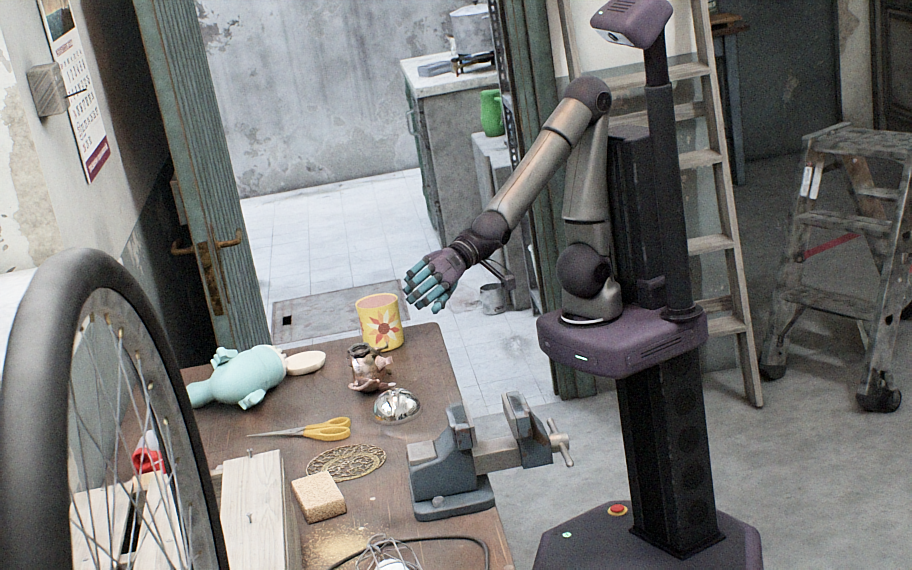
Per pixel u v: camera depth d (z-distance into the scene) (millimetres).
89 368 2320
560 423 4229
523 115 4068
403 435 2234
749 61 6777
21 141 2248
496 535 1862
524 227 5191
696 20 3953
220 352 2409
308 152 7930
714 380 4362
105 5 3274
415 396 2312
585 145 2603
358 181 7948
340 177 8003
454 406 1995
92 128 2743
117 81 3220
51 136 2390
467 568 1790
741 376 4359
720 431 4001
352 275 6130
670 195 2534
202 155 3266
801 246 4230
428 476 1946
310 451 2233
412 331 2718
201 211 3071
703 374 4422
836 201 6028
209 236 3093
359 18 7713
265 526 1659
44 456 807
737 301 4075
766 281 5178
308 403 2437
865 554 3256
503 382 4624
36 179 2271
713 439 3957
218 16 7615
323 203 7557
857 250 5355
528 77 4031
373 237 6699
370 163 7998
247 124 7832
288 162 7935
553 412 4318
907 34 6324
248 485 1780
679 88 4099
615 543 2990
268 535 1635
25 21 2375
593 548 2984
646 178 2630
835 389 4158
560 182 4135
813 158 4177
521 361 4784
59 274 946
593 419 4219
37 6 2499
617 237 2729
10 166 2259
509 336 5046
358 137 7937
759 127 6897
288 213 7461
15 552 777
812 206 4221
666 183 2526
